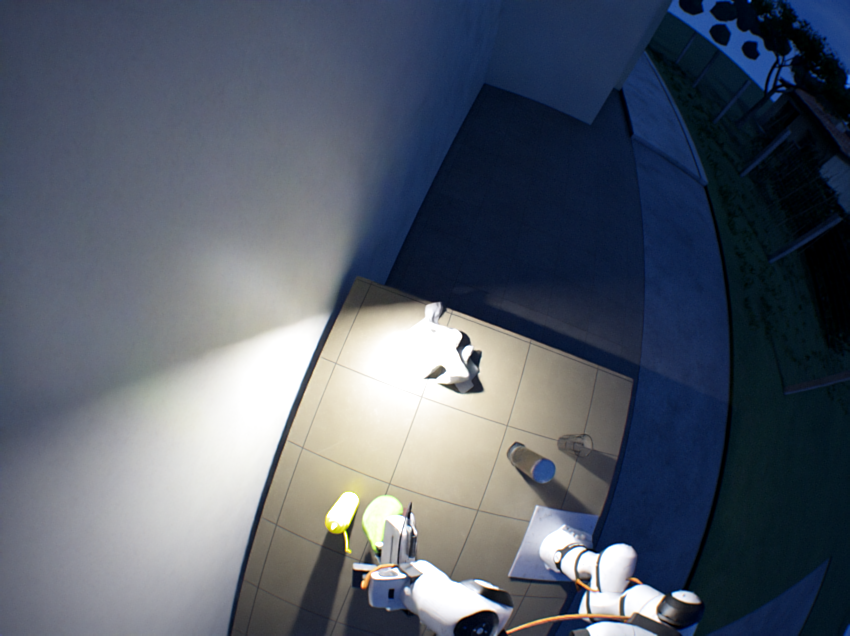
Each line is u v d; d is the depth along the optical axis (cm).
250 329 59.7
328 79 48.3
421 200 206.5
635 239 227.0
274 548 76.5
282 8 26.1
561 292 201.2
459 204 214.9
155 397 34.2
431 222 207.5
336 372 98.2
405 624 71.8
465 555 82.9
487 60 232.6
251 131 37.1
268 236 55.0
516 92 275.8
